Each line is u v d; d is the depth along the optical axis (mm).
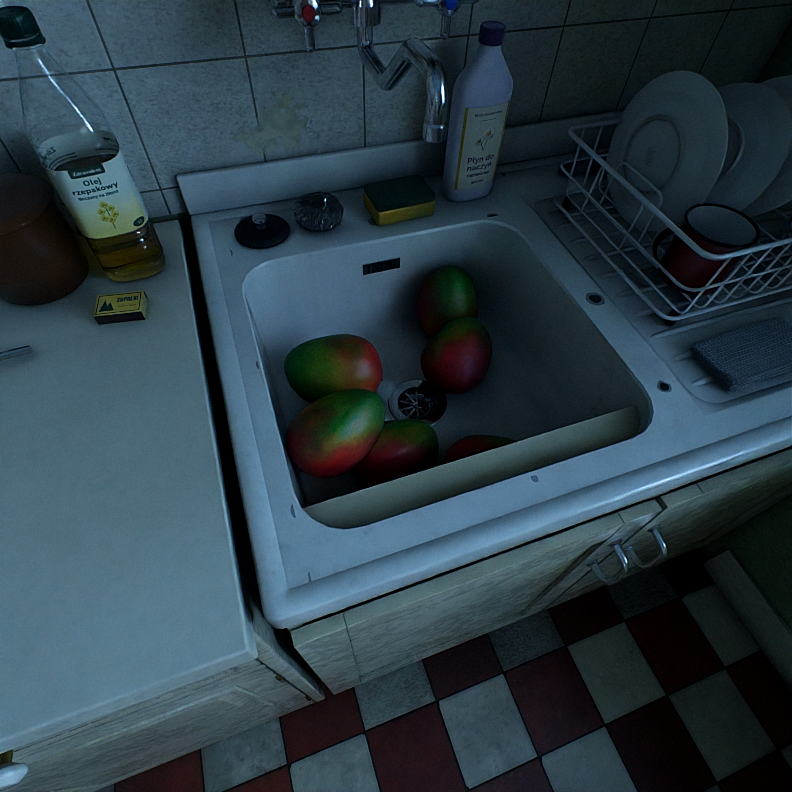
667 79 623
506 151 816
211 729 796
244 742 1055
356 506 500
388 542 455
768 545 1126
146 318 599
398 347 817
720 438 536
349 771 1034
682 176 621
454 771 1040
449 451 638
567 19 695
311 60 627
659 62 798
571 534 621
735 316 658
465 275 762
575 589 1027
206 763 1032
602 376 635
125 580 421
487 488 490
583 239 739
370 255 728
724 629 1226
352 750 1055
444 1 505
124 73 572
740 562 1214
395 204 711
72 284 609
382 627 663
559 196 808
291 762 1039
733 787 1043
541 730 1089
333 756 1047
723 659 1186
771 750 1084
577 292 664
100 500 462
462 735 1078
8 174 566
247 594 458
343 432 525
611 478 501
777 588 1133
